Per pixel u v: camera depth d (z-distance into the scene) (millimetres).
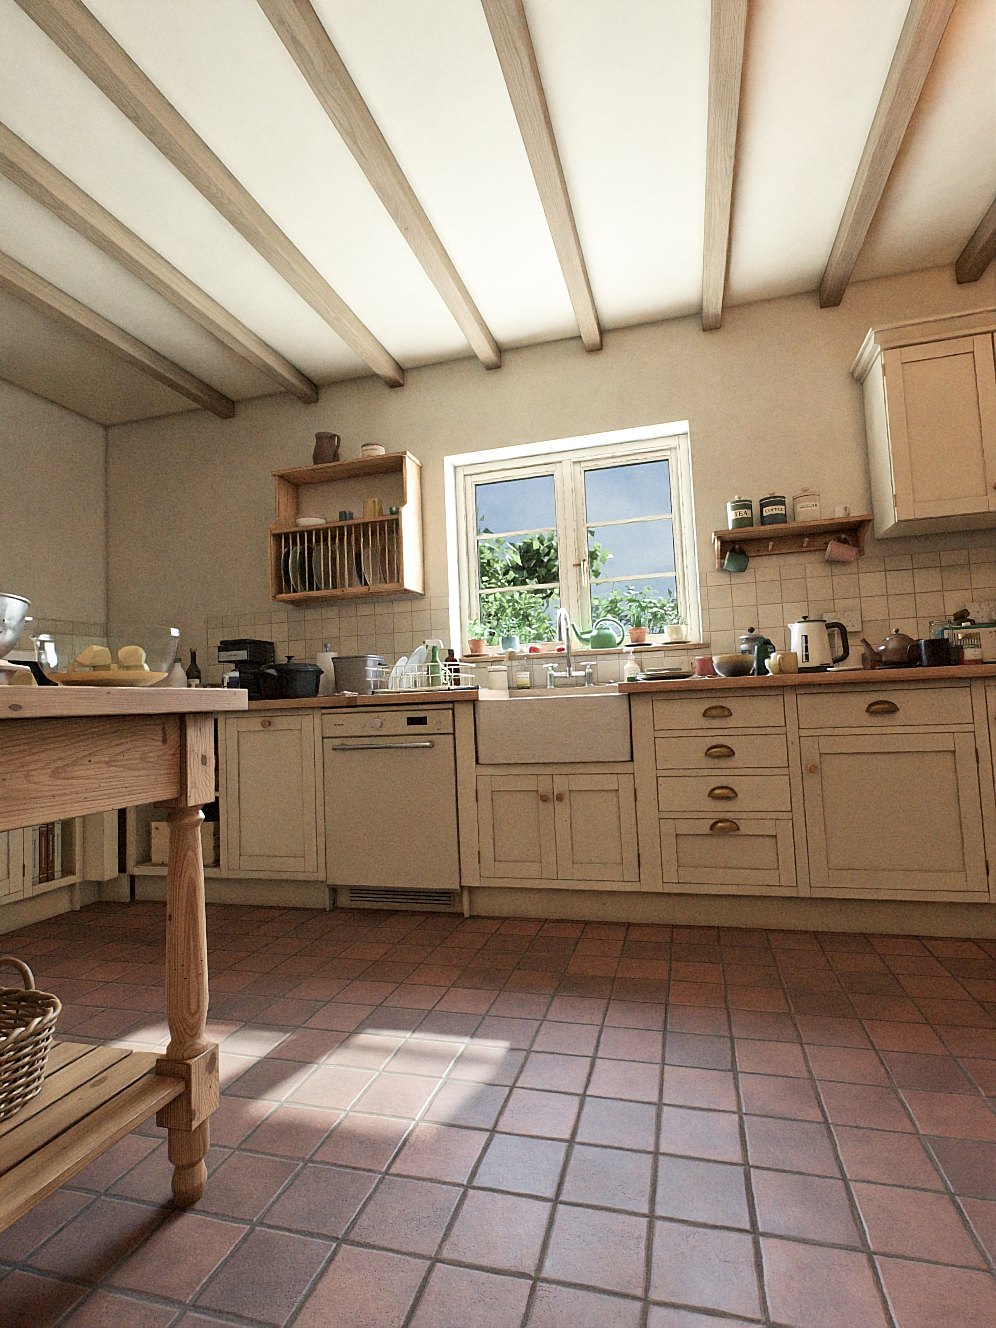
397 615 3473
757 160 2257
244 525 3768
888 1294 948
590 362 3271
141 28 1739
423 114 2027
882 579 2863
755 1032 1696
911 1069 1503
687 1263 1015
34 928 2820
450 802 2729
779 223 2565
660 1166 1227
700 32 1813
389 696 2796
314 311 2999
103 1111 1085
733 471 3062
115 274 2693
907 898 2278
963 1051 1567
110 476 4047
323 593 3340
